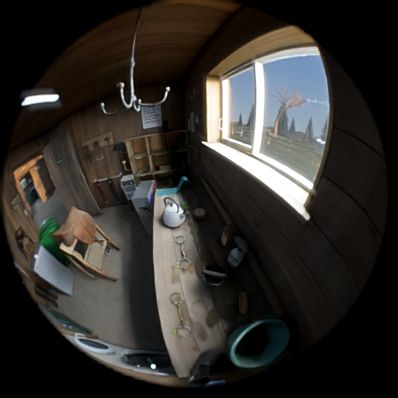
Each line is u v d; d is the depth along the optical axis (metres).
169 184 2.313
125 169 1.960
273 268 0.405
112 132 1.655
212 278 0.547
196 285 0.521
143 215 1.522
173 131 1.833
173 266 0.621
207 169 1.213
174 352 0.172
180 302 0.429
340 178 0.132
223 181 0.878
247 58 0.326
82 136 1.435
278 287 0.346
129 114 1.584
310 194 0.241
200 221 0.933
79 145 1.497
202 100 0.931
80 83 0.434
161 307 0.402
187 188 1.357
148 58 0.578
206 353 0.161
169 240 0.785
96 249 1.180
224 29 0.189
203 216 0.930
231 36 0.211
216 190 1.059
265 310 0.332
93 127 1.450
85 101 0.960
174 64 0.817
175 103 1.698
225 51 0.339
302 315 0.141
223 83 0.709
